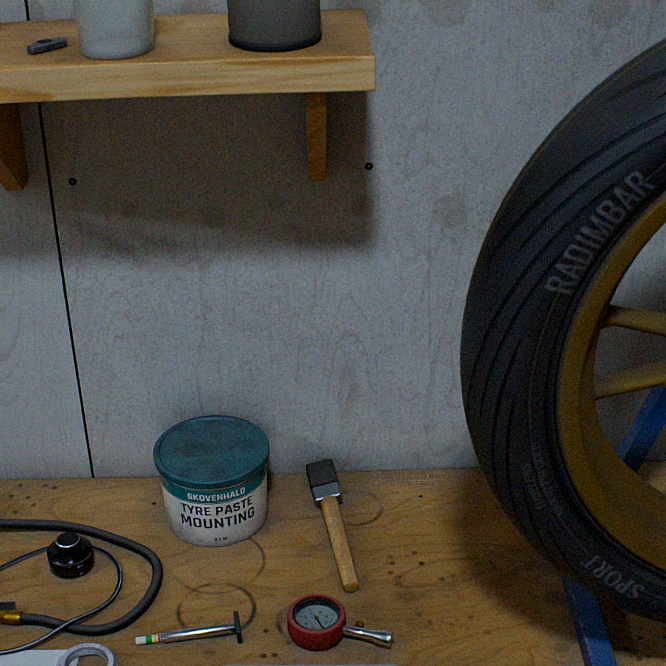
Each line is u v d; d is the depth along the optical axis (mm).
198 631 1181
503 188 1248
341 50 1025
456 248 1283
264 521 1342
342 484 1405
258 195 1246
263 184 1240
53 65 970
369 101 1196
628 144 812
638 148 810
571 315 884
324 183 1241
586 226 835
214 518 1288
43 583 1261
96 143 1211
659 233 1279
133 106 1192
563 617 1204
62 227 1258
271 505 1373
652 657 1150
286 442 1407
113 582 1262
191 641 1185
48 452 1407
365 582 1257
